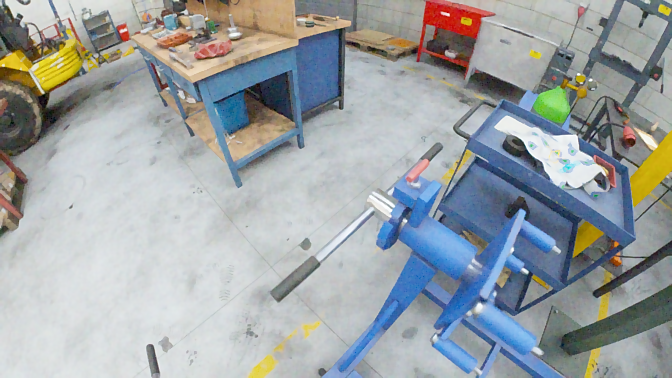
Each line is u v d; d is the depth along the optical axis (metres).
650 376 0.770
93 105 2.861
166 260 1.363
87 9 4.514
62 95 3.337
